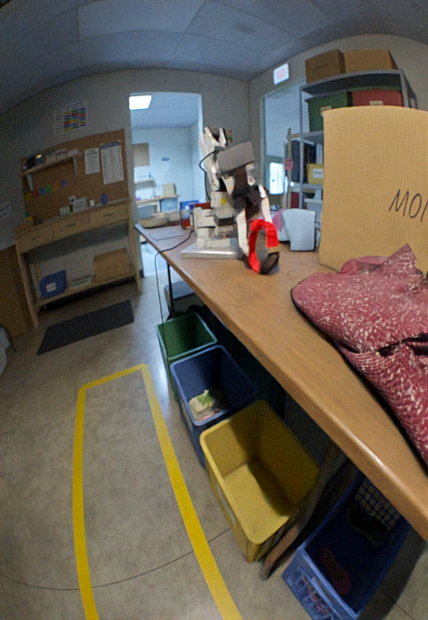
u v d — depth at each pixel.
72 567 0.502
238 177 0.393
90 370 1.478
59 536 0.585
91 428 1.071
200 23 1.467
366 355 0.161
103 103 2.100
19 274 1.881
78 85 1.827
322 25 1.233
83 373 1.450
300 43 1.679
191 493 0.823
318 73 1.480
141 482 0.854
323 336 0.237
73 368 1.494
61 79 1.604
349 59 1.123
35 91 1.460
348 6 0.758
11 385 1.280
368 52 0.930
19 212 1.961
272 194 3.663
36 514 0.618
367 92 1.131
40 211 2.097
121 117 2.285
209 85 2.650
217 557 0.621
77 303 2.546
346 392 0.167
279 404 1.018
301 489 0.682
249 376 1.194
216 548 0.647
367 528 0.553
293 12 1.174
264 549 0.572
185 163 5.607
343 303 0.213
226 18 1.403
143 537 0.667
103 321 2.085
